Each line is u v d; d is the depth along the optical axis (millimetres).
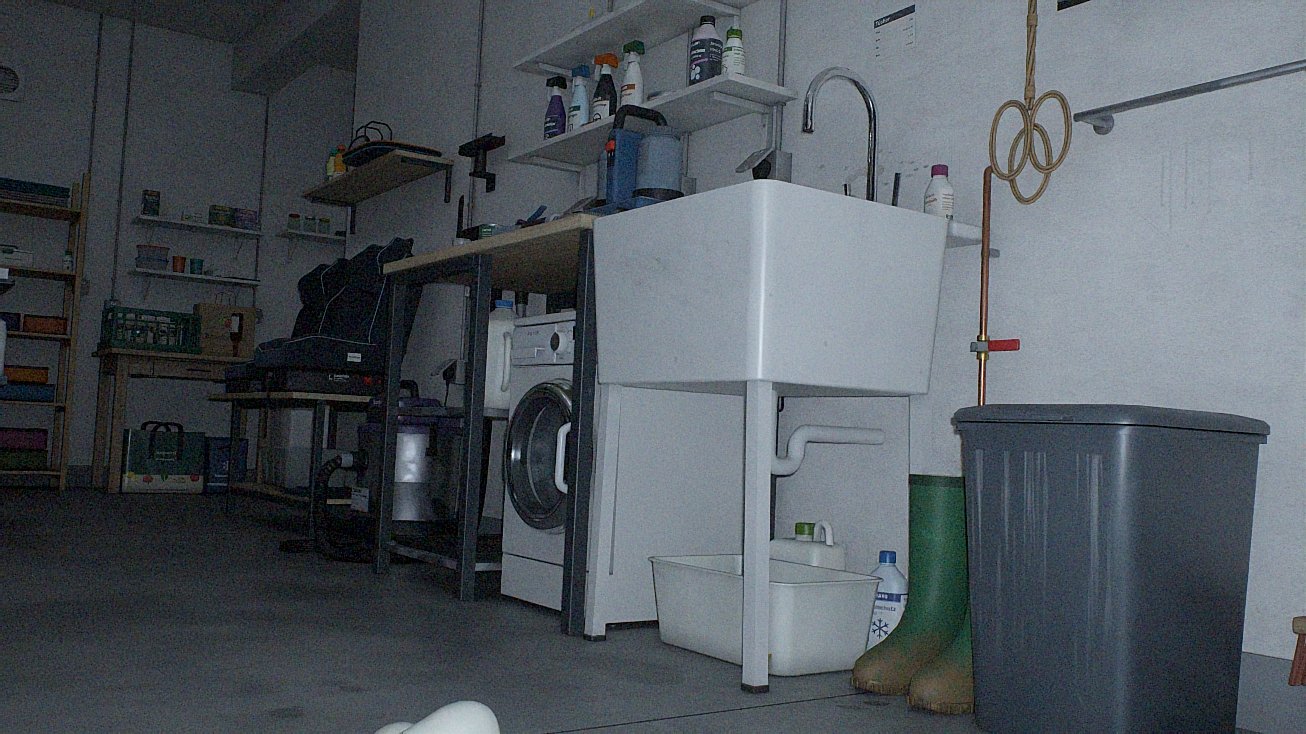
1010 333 2200
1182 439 1582
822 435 2329
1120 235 2023
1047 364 2127
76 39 6443
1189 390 1898
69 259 6079
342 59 7131
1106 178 2055
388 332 3253
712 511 2599
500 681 1887
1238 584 1677
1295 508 1746
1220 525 1644
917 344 2135
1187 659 1602
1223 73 1891
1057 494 1603
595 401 2509
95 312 6462
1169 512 1567
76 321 6051
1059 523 1600
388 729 1281
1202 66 1922
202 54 6838
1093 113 1993
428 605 2664
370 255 4507
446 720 1219
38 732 1464
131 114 6600
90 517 4524
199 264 6629
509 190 3955
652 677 1974
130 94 6600
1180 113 1948
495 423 3912
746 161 2749
